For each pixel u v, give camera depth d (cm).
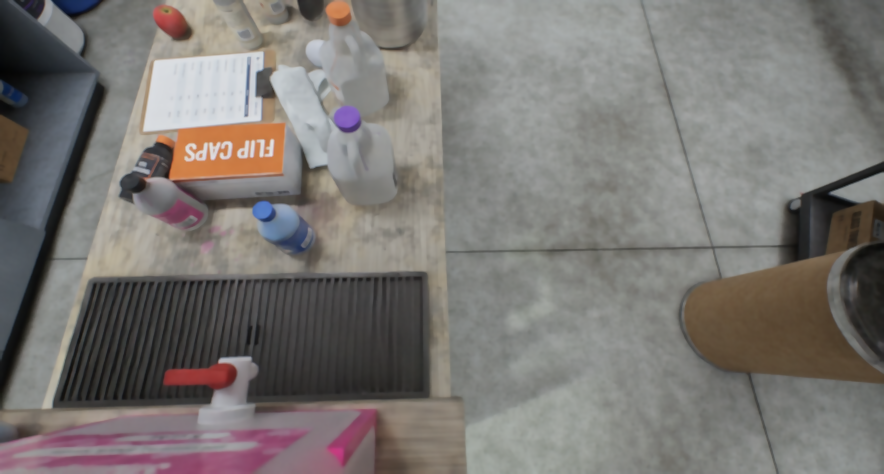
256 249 72.4
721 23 216.3
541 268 164.4
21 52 169.9
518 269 164.0
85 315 65.6
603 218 173.1
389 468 32.0
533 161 182.8
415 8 81.4
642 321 157.3
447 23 212.6
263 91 83.2
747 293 127.3
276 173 67.1
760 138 189.7
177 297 66.7
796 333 108.7
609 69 203.2
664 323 157.1
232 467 16.8
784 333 112.4
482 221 171.5
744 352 130.0
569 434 142.3
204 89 84.6
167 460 18.1
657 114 193.6
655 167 182.8
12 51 169.2
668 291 161.9
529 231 170.2
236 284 67.6
